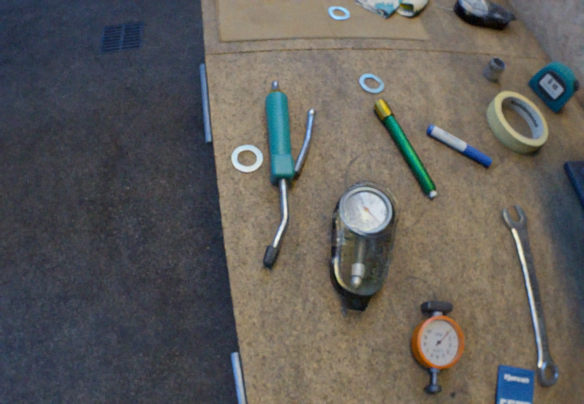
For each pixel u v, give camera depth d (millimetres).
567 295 368
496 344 338
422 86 484
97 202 1282
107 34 1671
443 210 401
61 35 1645
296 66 473
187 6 1801
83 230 1230
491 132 463
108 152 1376
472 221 399
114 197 1298
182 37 1690
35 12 1719
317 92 456
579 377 324
